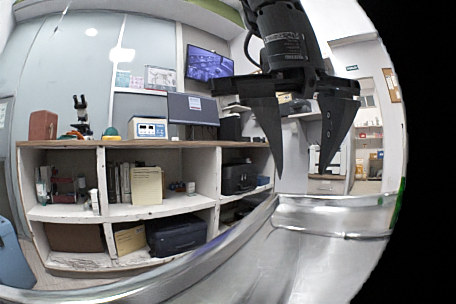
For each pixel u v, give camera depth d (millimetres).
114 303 52
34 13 784
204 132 1872
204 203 1163
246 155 2006
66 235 892
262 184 1533
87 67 1324
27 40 908
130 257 1003
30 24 862
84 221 798
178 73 1725
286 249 104
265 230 155
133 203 1115
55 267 642
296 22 61
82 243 941
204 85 1897
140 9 1459
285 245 111
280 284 62
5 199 797
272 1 65
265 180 1559
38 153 959
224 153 1978
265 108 95
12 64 860
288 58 81
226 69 1857
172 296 74
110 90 1440
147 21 1595
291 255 92
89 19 1268
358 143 2192
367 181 1570
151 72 1622
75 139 833
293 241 113
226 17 1613
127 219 918
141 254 1062
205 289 79
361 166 1914
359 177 1951
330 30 611
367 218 58
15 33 757
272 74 104
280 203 235
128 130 1377
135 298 61
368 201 82
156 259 1005
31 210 681
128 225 1452
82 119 1147
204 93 1891
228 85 123
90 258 886
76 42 1239
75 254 879
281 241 121
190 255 108
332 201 154
